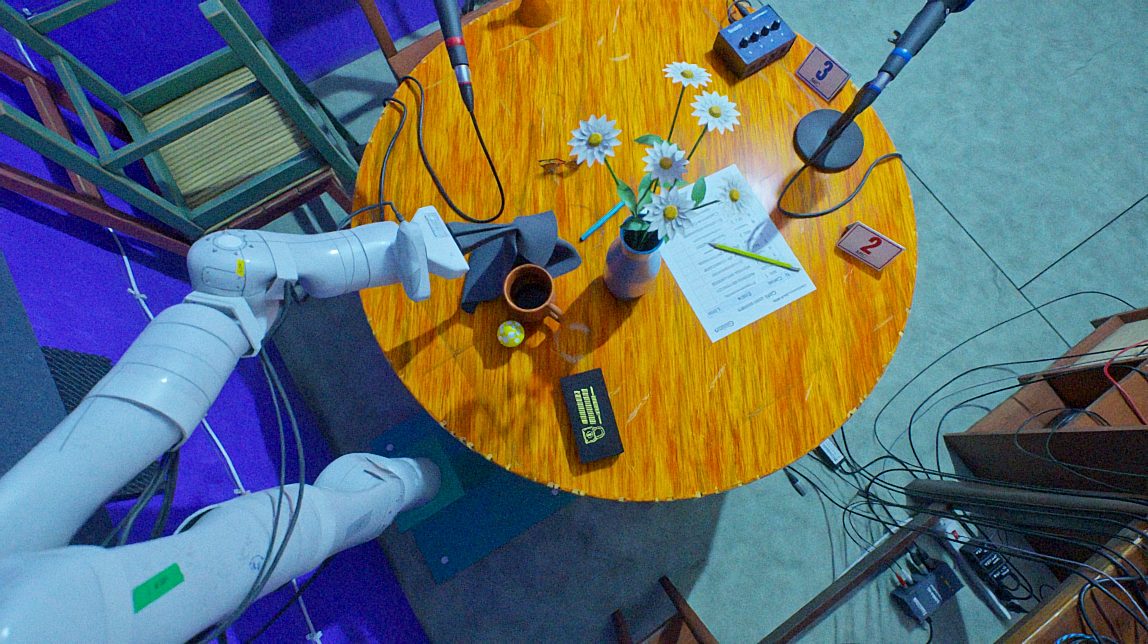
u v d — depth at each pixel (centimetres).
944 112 185.3
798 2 196.6
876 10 196.4
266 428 124.7
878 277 87.8
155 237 110.0
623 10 101.1
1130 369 129.0
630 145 93.4
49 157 84.1
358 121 178.8
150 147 93.5
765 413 81.4
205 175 121.3
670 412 81.1
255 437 118.0
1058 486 127.1
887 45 192.3
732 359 83.6
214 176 121.2
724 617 141.3
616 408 81.1
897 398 158.1
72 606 25.6
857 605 142.9
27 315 79.1
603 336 84.1
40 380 71.7
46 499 31.2
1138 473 106.8
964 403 158.2
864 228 84.2
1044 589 145.0
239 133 124.1
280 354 157.3
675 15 101.1
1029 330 164.7
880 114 184.4
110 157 91.4
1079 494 91.4
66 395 74.9
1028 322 165.4
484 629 139.3
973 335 163.9
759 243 88.9
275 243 48.3
